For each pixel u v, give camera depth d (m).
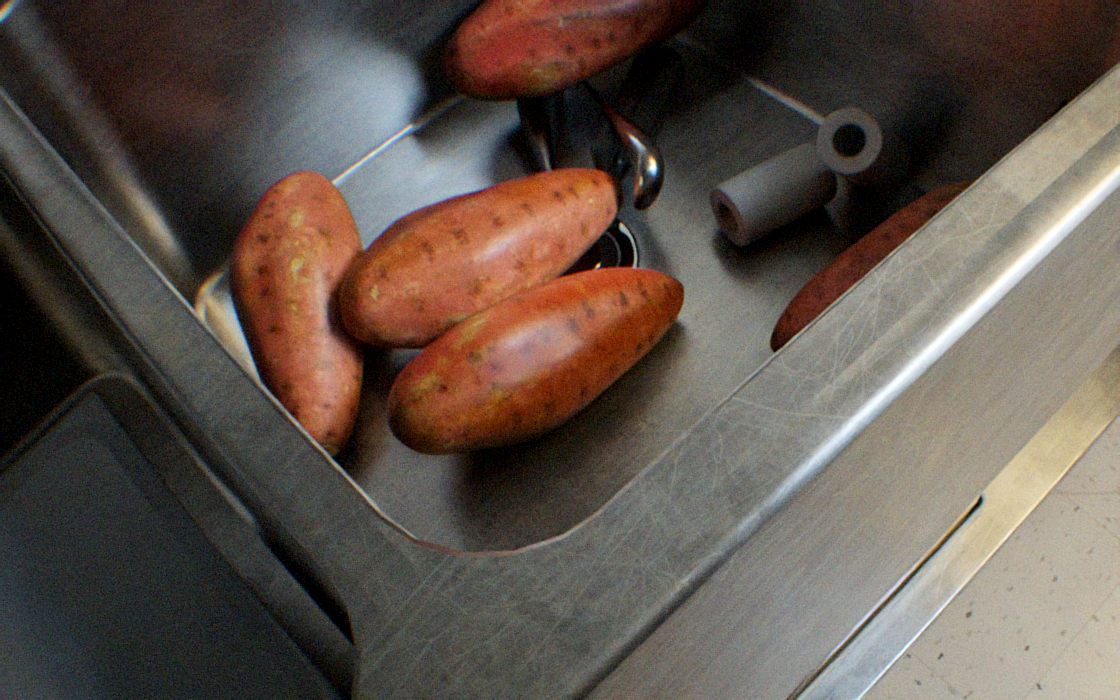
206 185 0.625
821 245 0.677
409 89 0.704
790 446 0.314
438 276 0.571
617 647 0.290
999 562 1.279
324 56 0.628
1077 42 0.523
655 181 0.630
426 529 0.597
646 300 0.597
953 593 1.048
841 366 0.327
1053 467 1.105
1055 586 1.266
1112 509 1.308
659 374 0.637
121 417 0.632
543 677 0.286
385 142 0.720
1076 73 0.540
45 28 0.461
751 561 0.323
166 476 0.614
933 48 0.603
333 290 0.587
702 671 0.393
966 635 1.242
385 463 0.614
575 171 0.630
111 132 0.540
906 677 1.222
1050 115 0.576
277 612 0.577
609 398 0.630
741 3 0.692
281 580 0.584
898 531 0.504
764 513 0.307
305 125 0.656
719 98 0.736
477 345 0.535
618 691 0.308
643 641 0.295
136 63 0.523
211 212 0.642
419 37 0.677
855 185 0.699
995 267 0.341
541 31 0.648
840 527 0.408
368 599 0.297
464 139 0.723
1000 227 0.351
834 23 0.645
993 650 1.234
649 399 0.630
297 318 0.575
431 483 0.609
